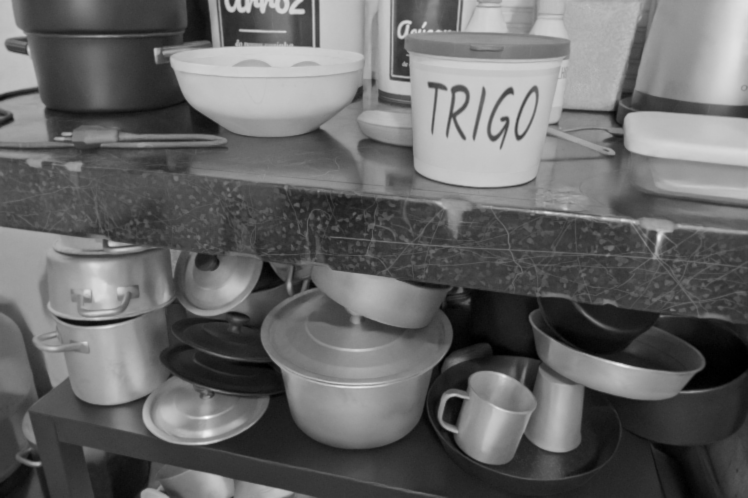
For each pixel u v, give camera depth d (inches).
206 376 30.79
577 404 28.78
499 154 18.02
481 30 26.83
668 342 30.54
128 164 20.25
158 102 28.74
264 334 29.80
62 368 58.14
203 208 19.55
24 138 23.32
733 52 23.36
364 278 27.36
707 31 23.60
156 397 32.74
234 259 33.72
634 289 16.97
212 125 26.02
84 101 27.32
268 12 29.72
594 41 29.02
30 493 52.12
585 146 22.55
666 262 16.45
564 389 28.32
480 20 26.88
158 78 28.40
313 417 29.02
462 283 18.24
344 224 18.48
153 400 32.40
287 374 29.06
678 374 25.44
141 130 24.91
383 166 20.57
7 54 46.23
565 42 17.42
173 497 44.37
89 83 27.00
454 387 33.08
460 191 18.19
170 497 45.01
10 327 51.39
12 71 46.70
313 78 21.99
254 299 36.41
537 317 31.10
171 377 34.21
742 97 23.80
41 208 21.25
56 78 27.13
